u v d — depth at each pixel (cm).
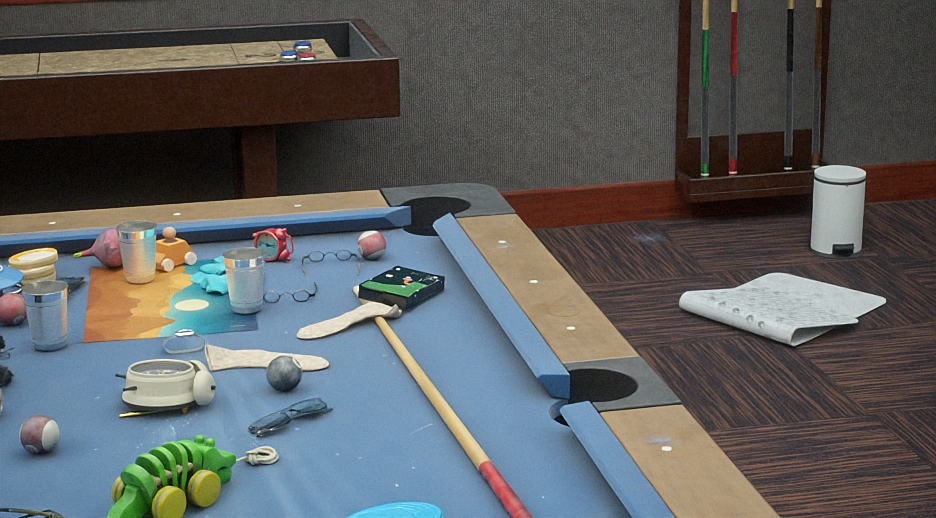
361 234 347.9
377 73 504.7
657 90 608.2
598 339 276.1
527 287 301.3
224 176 584.2
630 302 536.0
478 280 305.5
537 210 611.5
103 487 236.0
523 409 260.0
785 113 610.2
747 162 622.2
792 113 609.9
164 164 578.5
